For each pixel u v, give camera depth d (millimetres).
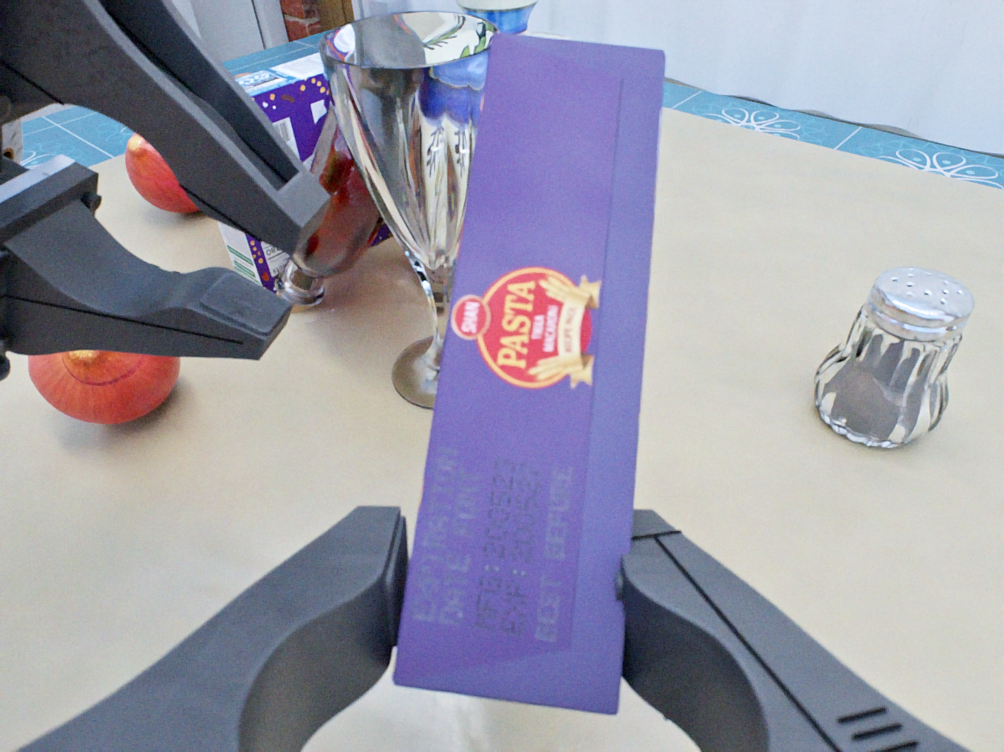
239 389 397
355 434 366
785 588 287
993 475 327
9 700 266
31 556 315
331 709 108
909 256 472
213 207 151
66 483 348
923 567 291
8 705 264
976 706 249
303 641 99
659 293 451
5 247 164
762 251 484
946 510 313
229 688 87
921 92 606
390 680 265
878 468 333
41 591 301
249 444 363
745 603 102
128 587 301
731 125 653
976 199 527
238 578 302
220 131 143
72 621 290
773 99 687
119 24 150
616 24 761
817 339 409
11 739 254
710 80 718
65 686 269
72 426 379
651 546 116
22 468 357
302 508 329
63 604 296
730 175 575
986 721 245
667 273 465
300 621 98
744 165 588
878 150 601
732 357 400
